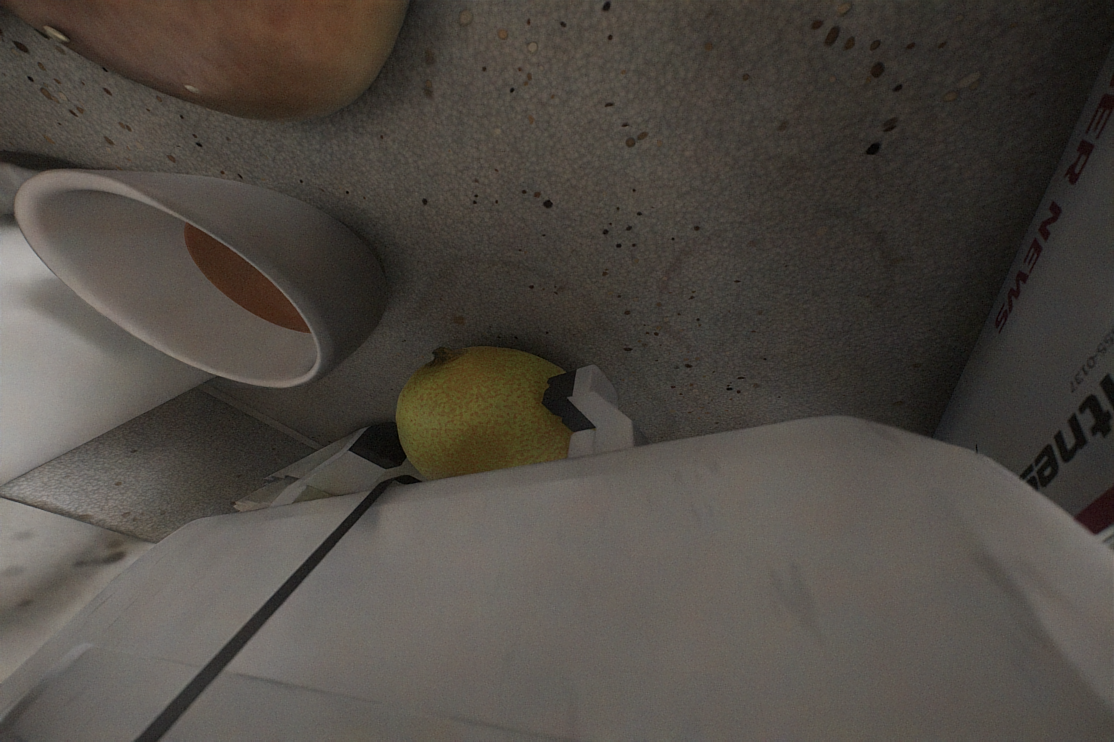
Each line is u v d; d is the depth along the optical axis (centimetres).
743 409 15.1
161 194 6.7
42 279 11.3
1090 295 5.5
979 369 10.0
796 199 8.9
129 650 6.9
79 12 6.4
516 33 7.6
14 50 9.8
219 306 11.8
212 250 10.6
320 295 8.5
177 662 6.0
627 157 8.9
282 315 12.3
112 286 9.8
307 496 11.2
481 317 14.0
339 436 25.5
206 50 6.3
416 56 8.2
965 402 10.7
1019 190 7.9
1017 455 6.9
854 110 7.5
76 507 17.7
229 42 6.2
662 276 11.2
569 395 9.0
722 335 12.4
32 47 9.7
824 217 9.1
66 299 11.5
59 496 17.5
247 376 11.3
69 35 6.8
